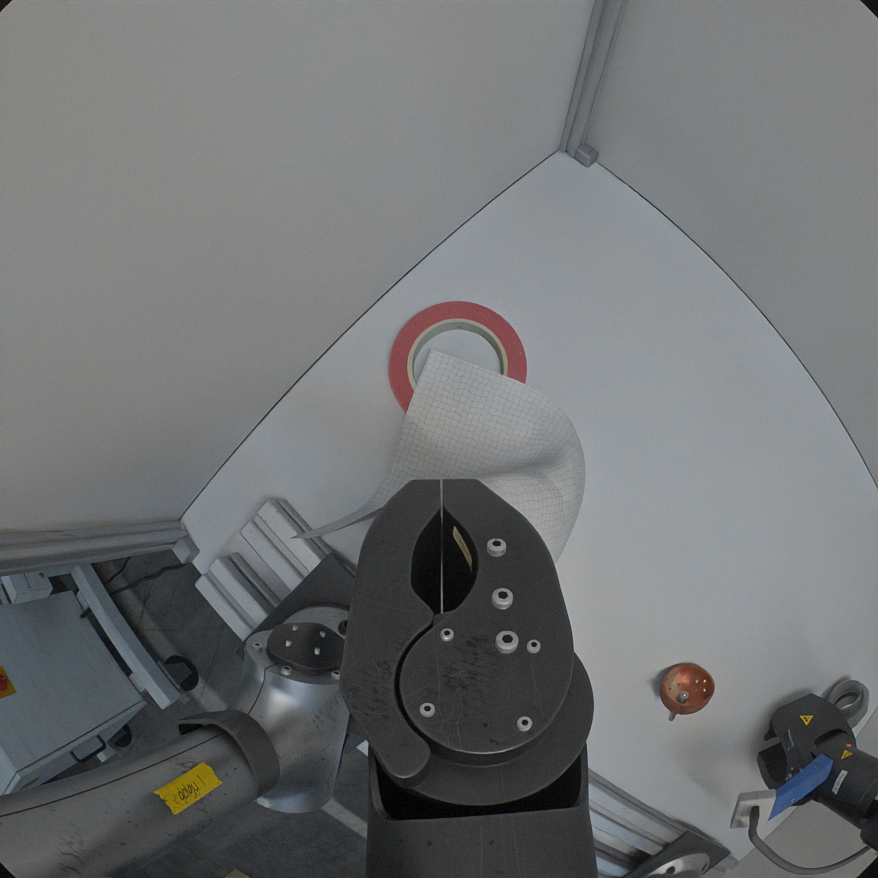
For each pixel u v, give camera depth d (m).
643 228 0.387
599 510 0.362
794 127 0.177
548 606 0.118
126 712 0.800
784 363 0.364
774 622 0.335
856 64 0.085
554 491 0.274
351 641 0.109
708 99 0.223
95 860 0.052
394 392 0.363
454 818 0.074
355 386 0.385
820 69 0.115
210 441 0.336
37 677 0.608
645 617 0.349
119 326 0.173
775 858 0.124
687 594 0.348
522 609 0.118
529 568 0.131
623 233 0.388
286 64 0.128
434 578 0.177
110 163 0.106
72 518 0.228
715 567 0.349
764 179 0.244
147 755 0.116
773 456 0.355
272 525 0.336
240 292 0.236
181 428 0.286
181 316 0.208
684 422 0.365
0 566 0.156
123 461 0.248
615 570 0.355
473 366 0.357
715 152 0.266
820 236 0.234
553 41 0.223
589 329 0.379
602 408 0.371
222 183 0.162
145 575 1.164
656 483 0.361
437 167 0.285
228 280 0.220
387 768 0.078
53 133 0.074
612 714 0.339
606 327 0.379
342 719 0.202
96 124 0.087
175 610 1.147
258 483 0.381
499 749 0.082
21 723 0.463
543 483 0.270
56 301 0.128
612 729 0.337
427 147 0.255
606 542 0.359
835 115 0.135
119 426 0.222
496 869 0.060
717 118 0.233
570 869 0.061
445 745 0.084
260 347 0.300
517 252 0.391
